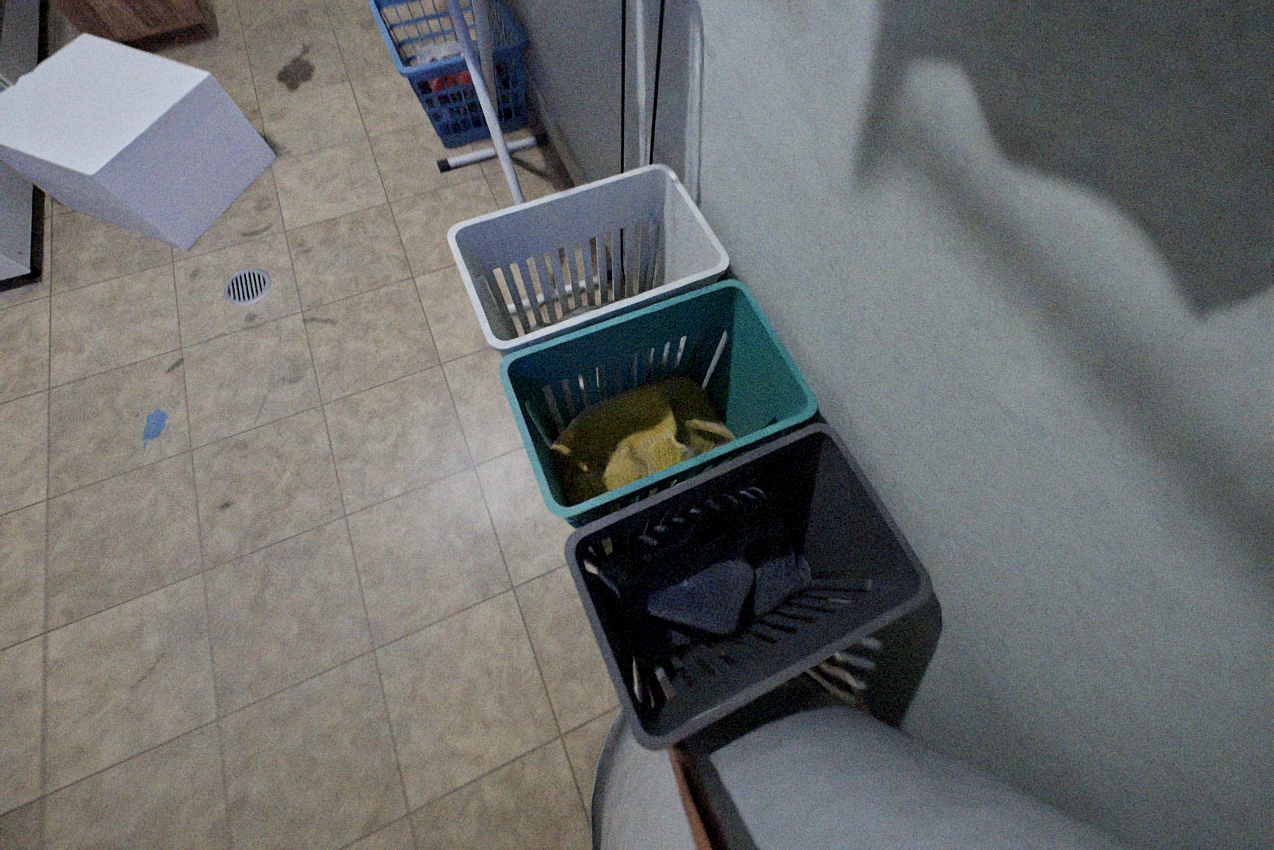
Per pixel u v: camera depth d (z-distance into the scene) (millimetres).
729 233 687
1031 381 350
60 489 1039
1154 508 305
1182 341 262
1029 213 309
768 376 645
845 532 606
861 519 560
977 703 554
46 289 1229
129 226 1281
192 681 911
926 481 495
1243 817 325
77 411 1108
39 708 886
